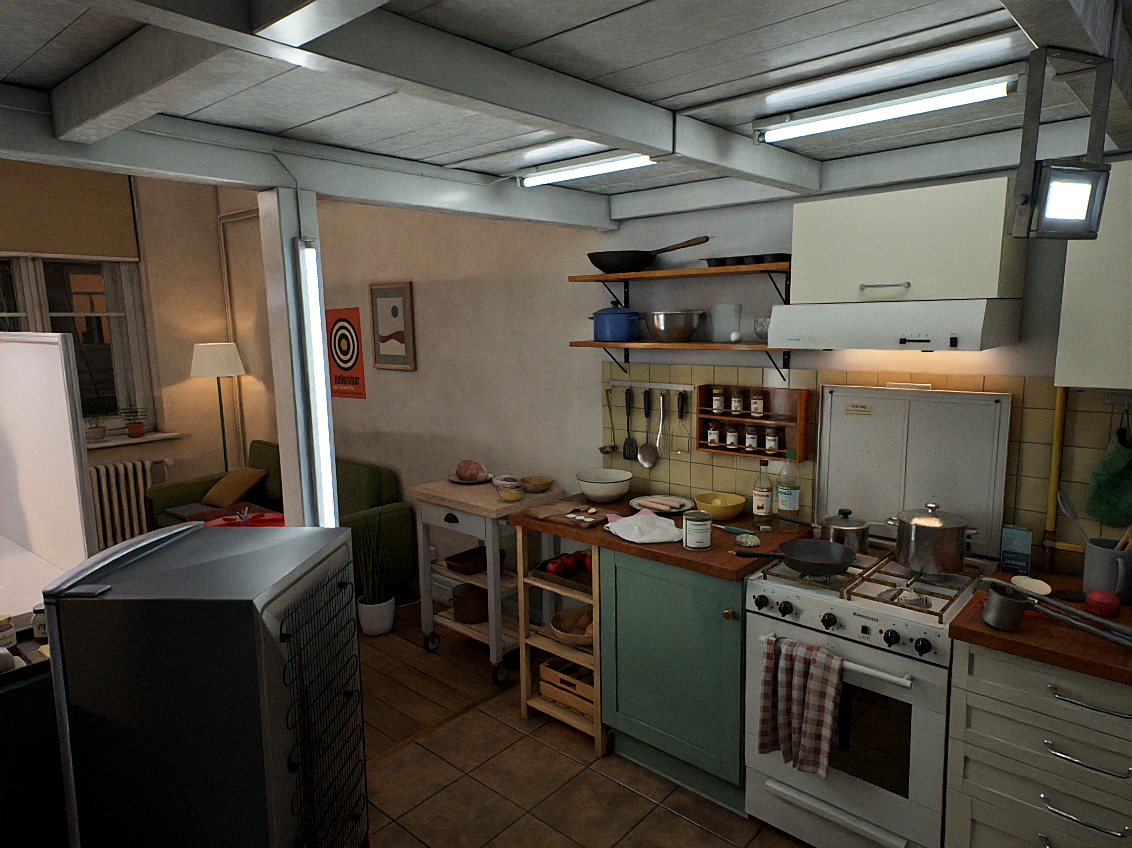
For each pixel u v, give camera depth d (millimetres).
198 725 1591
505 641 3505
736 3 1225
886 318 2096
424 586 3714
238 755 1592
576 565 3092
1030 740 1877
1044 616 1923
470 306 3955
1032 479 2303
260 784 1597
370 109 1801
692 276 2895
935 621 2047
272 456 5188
